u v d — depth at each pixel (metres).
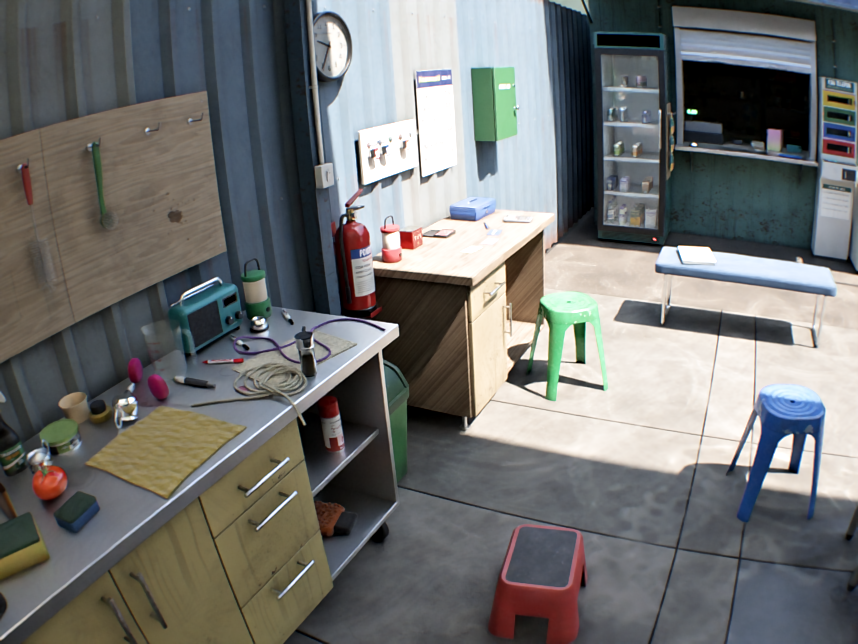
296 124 2.245
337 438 1.986
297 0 2.031
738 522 2.178
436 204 3.440
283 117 2.255
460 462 2.732
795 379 3.130
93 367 1.649
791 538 2.037
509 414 3.072
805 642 1.571
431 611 1.947
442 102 3.322
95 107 1.503
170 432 1.436
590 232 5.997
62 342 1.517
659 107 4.937
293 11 2.056
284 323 2.043
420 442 2.895
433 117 3.255
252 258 2.044
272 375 1.688
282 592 1.561
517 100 4.421
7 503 1.053
